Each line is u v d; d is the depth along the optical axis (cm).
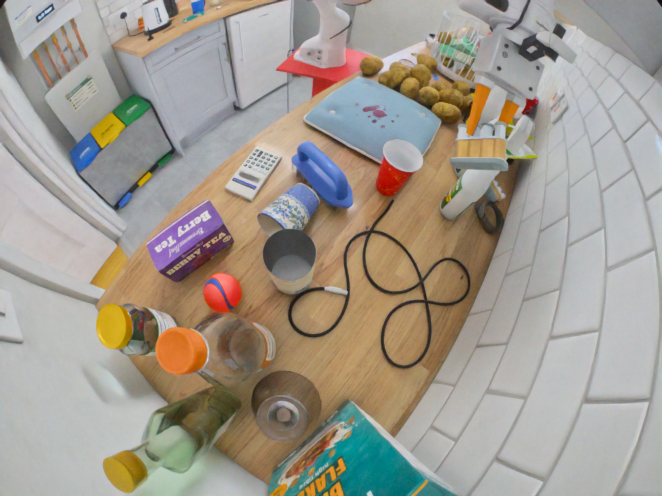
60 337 20.4
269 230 45.9
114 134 100.7
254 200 48.6
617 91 18.1
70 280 30.8
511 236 46.7
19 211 48.9
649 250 10.4
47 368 14.1
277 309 42.2
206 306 40.6
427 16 144.8
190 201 46.9
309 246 38.1
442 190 55.3
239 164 51.2
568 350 17.2
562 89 46.3
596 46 25.1
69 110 77.6
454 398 30.9
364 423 25.4
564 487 6.9
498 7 14.2
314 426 36.0
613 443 5.7
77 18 39.4
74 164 90.9
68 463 7.5
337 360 40.4
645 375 6.2
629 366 8.5
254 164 50.5
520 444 14.9
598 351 13.1
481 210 52.7
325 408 37.4
